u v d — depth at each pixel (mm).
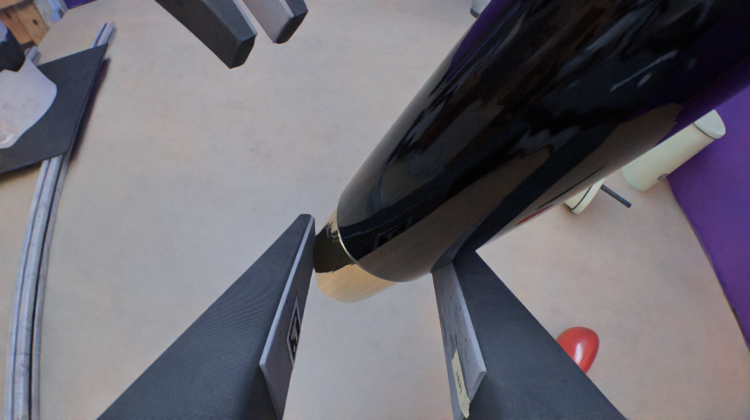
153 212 405
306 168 457
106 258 367
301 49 586
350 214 78
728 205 405
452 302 81
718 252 433
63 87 463
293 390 324
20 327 279
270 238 404
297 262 87
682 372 349
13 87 364
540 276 409
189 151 456
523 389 51
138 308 344
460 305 74
